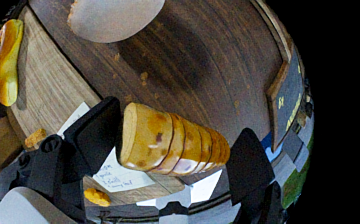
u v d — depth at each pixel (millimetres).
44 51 62
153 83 68
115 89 74
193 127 55
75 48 61
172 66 61
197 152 50
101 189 145
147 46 57
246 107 61
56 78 75
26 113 105
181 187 115
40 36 53
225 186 1323
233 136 75
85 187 156
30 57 65
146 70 65
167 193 123
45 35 54
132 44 58
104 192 149
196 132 54
